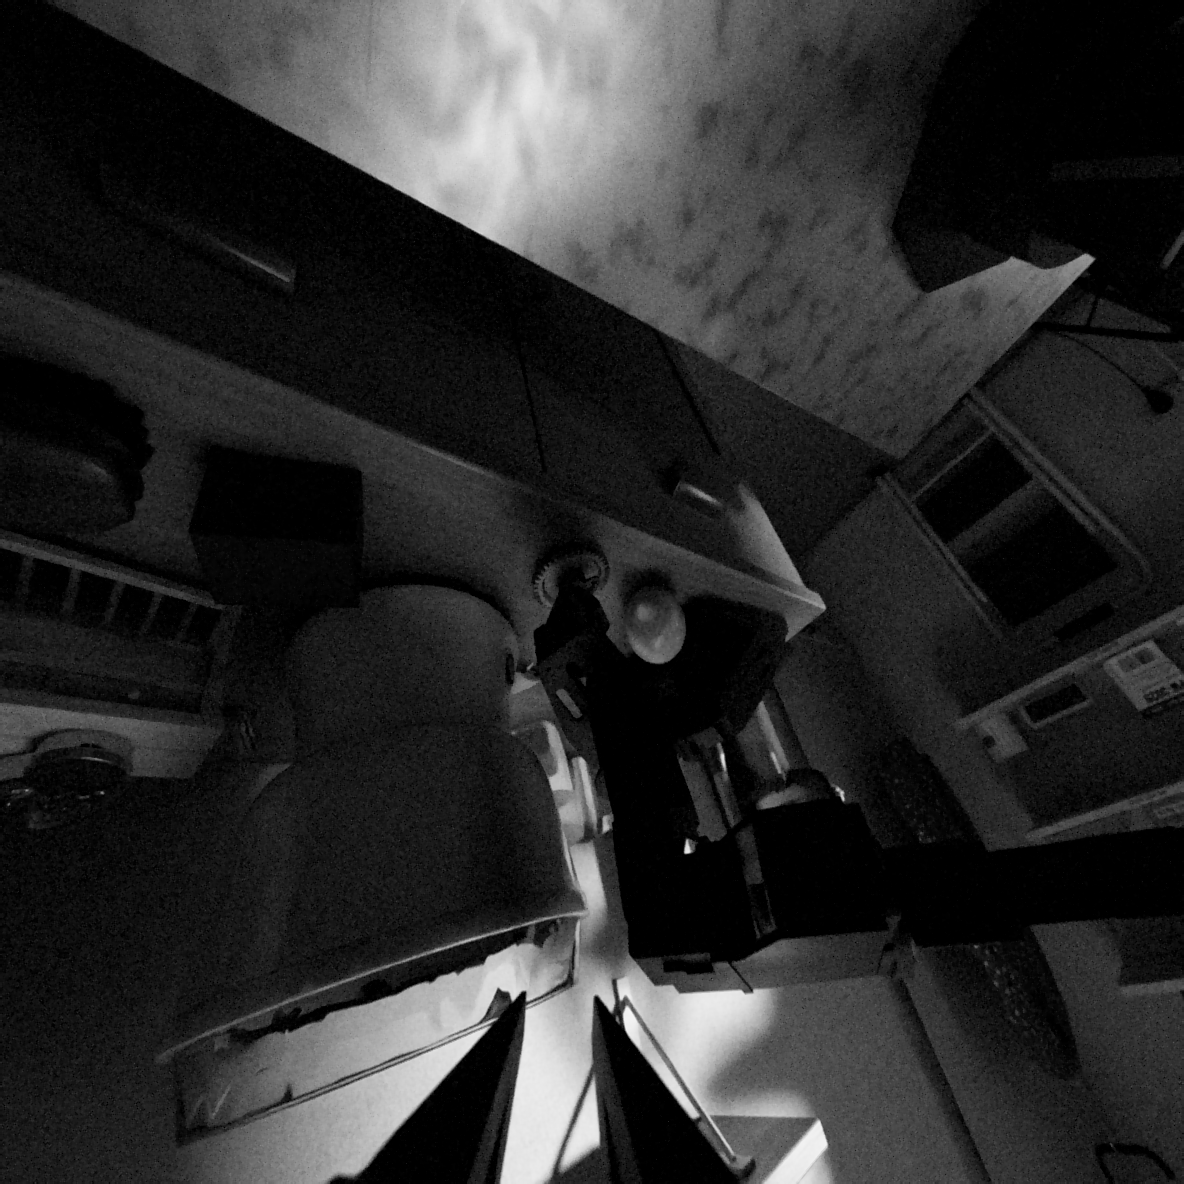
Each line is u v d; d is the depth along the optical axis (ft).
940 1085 2.931
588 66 0.831
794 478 5.703
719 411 4.601
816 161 1.046
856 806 0.565
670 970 0.623
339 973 0.620
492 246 1.512
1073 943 4.295
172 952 1.269
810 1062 2.401
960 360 1.632
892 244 1.243
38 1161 1.001
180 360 0.665
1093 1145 3.476
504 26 0.769
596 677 0.877
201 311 0.750
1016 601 4.860
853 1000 2.842
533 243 1.007
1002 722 4.617
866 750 4.711
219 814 1.477
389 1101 1.378
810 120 0.986
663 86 0.880
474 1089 0.291
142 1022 1.179
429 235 1.538
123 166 0.729
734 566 1.540
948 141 1.065
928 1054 3.015
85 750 0.727
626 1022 1.908
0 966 1.095
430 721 0.957
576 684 0.874
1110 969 4.093
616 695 0.920
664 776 0.750
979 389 5.461
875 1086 2.590
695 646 1.472
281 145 1.238
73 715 0.709
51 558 0.783
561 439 1.310
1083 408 4.729
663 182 0.993
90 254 0.677
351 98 0.780
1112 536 4.348
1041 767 4.631
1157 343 4.363
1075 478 4.708
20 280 0.563
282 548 0.741
